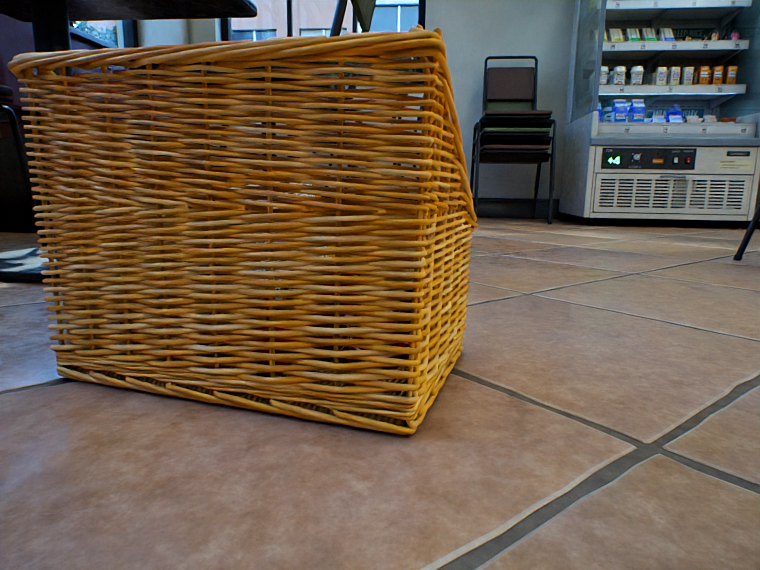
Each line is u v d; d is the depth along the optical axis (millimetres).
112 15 1502
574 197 3215
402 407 434
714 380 586
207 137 455
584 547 310
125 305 511
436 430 456
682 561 299
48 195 537
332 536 316
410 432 436
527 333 765
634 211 2959
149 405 498
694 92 2987
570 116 3395
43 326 763
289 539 313
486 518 335
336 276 432
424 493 362
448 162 484
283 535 316
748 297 1051
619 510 346
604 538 318
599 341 730
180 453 410
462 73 3587
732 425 474
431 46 375
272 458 405
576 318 858
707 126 2872
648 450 430
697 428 467
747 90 3053
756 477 388
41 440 428
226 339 480
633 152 2900
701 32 3249
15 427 449
